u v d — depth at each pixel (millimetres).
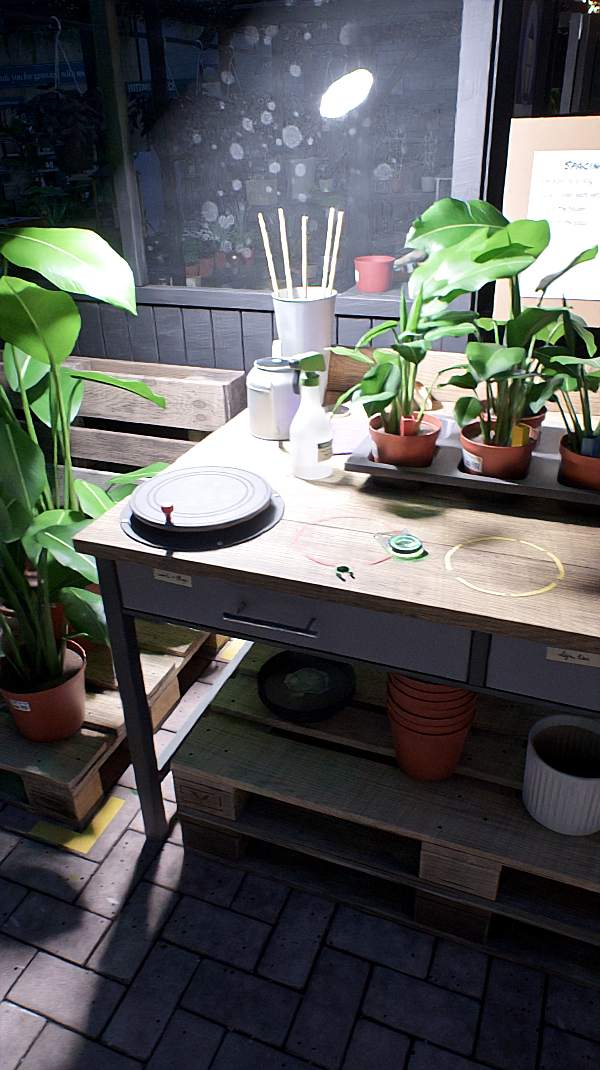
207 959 1470
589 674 1095
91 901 1588
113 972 1453
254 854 1653
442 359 1851
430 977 1427
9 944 1510
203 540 1286
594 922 1337
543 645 1102
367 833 1519
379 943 1490
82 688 1809
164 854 1688
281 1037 1341
